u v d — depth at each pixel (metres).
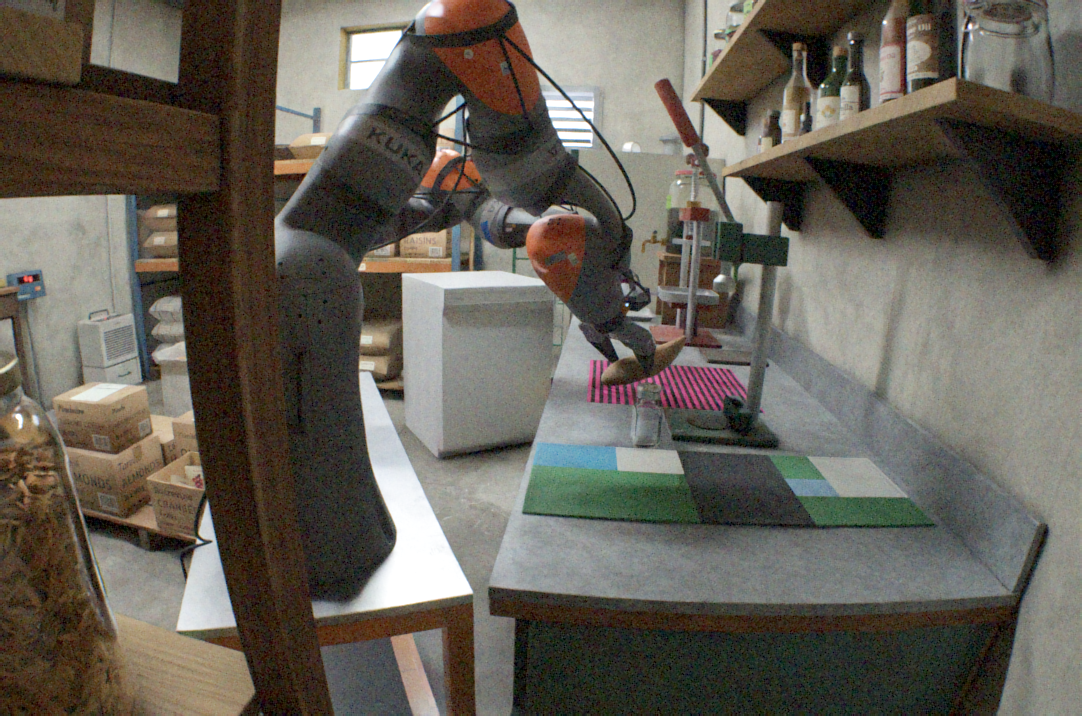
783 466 0.830
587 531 0.651
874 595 0.514
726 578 0.559
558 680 0.580
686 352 1.579
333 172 0.666
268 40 0.254
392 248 3.476
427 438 2.984
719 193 0.881
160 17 3.463
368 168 0.661
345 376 0.678
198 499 1.760
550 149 0.796
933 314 0.743
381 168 0.666
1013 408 0.546
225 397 0.279
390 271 3.445
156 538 1.876
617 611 0.535
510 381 2.892
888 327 0.889
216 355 0.274
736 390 1.227
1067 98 0.423
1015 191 0.463
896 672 0.536
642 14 3.467
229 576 0.313
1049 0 0.415
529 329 2.872
